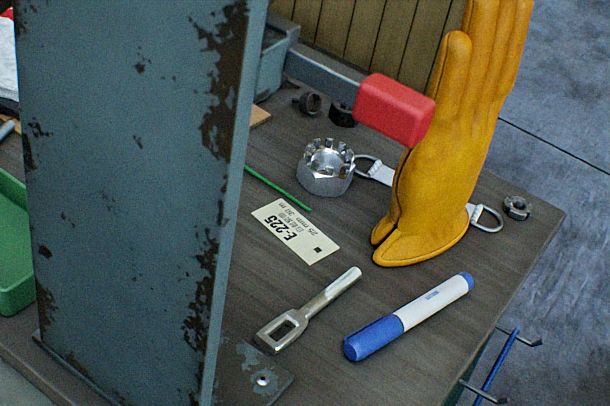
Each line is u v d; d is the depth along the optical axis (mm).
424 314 600
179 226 367
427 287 641
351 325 596
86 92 360
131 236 395
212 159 330
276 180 714
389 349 584
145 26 316
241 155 330
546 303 1804
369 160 761
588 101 2579
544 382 1619
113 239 406
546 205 753
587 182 2212
